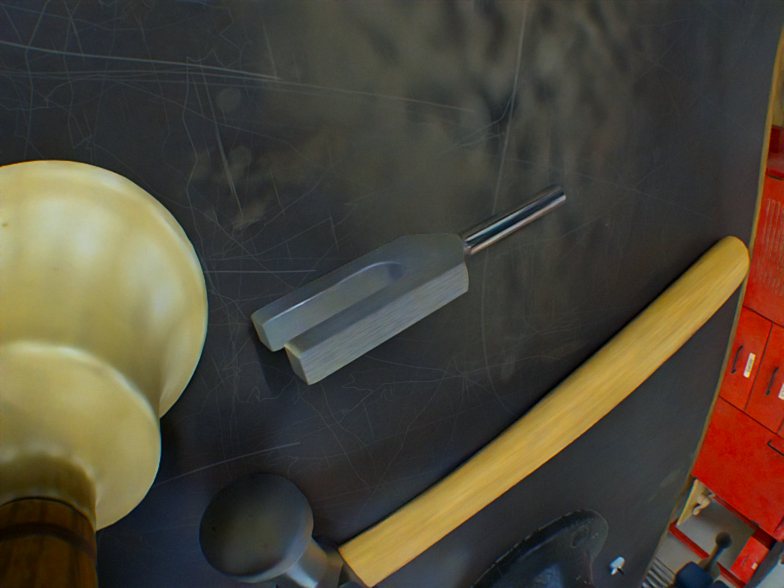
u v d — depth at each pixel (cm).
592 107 17.0
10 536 5.3
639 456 32.0
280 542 14.1
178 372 12.6
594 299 21.6
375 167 14.2
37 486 6.0
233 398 15.2
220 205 12.6
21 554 5.0
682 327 22.3
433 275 13.4
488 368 20.1
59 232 9.2
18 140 9.4
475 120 15.0
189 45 10.4
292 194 13.4
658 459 34.4
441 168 15.2
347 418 17.7
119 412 7.7
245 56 11.2
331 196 14.0
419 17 12.7
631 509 36.5
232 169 12.3
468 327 18.6
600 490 31.2
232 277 13.6
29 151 9.6
